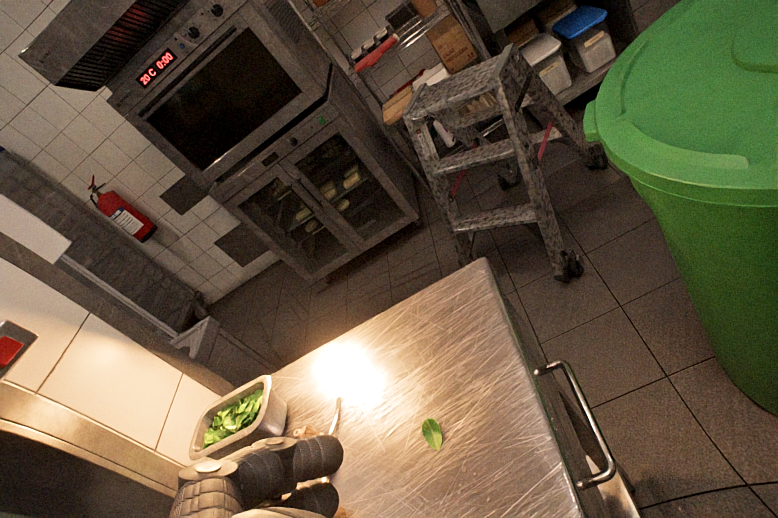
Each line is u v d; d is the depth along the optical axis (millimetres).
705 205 658
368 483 567
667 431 1206
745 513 1037
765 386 1006
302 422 718
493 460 489
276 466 134
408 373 648
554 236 1662
